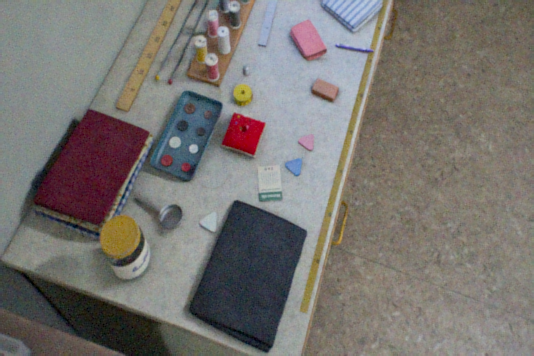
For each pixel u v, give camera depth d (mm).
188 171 1177
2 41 952
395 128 2176
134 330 1223
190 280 1064
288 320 1028
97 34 1229
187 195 1153
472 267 1903
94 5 1193
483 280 1882
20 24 985
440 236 1956
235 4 1330
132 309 1045
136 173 1162
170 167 1181
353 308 1827
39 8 1024
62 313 1338
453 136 2159
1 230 1070
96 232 1101
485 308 1837
